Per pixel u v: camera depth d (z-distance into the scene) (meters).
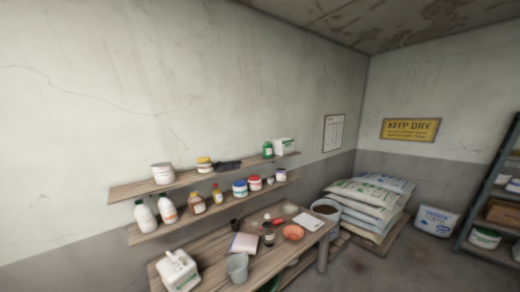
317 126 1.885
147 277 1.145
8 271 0.748
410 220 2.315
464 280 1.494
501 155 1.364
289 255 1.118
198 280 0.943
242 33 1.102
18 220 0.727
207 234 1.356
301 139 1.772
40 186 0.740
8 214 0.706
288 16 1.209
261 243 1.233
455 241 1.925
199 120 1.081
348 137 2.418
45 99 0.686
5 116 0.639
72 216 0.830
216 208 1.126
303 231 1.256
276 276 1.333
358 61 2.048
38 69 0.656
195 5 0.909
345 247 1.910
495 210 1.521
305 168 1.959
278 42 1.288
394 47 1.926
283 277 1.404
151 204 1.038
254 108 1.313
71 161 0.778
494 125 1.598
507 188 1.458
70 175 0.788
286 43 1.335
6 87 0.624
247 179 1.461
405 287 1.458
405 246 1.887
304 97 1.629
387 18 1.295
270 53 1.270
